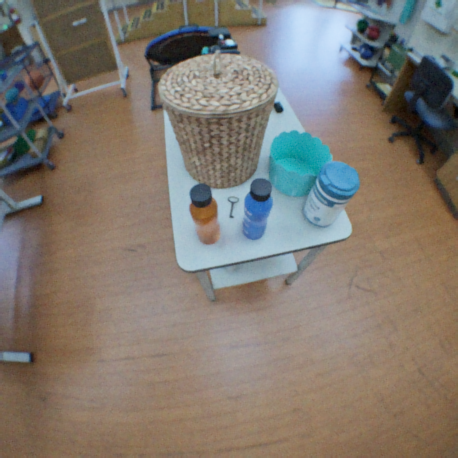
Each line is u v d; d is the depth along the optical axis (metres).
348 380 1.135
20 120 1.378
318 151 0.747
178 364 1.182
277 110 0.930
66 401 1.029
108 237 1.498
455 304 1.293
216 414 1.068
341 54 2.746
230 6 2.760
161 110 2.054
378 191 1.689
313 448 0.967
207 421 1.049
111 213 1.577
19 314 1.234
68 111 2.134
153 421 1.033
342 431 1.002
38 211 1.584
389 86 2.252
